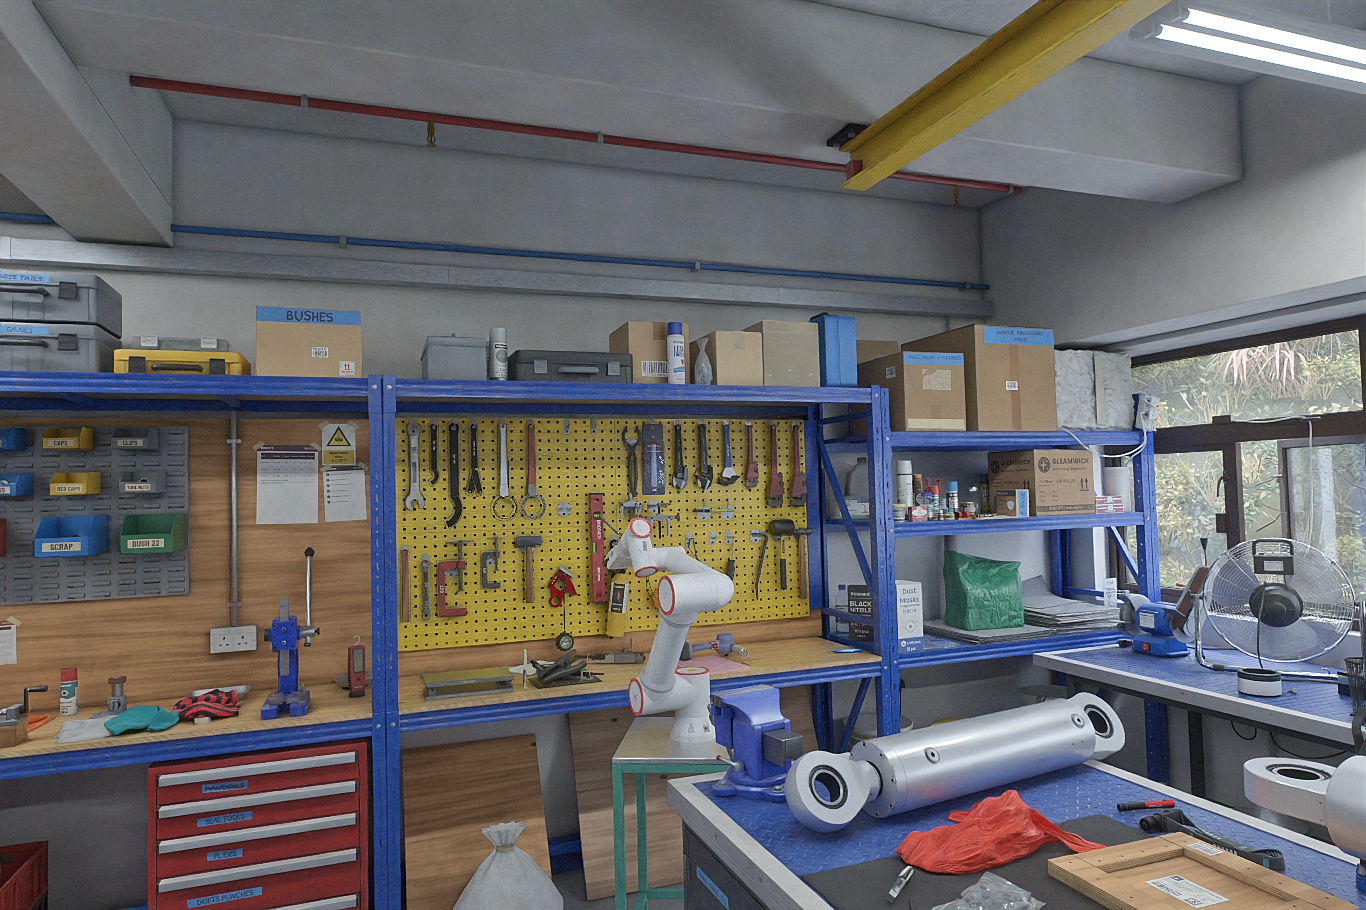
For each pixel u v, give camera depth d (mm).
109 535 3015
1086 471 3925
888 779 1766
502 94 2352
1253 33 2063
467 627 3423
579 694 3041
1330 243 2894
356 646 3025
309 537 3253
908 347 4142
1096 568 4427
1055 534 4547
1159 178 3149
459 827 3300
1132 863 1511
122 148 2541
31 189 2562
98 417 3102
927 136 2342
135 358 2680
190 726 2679
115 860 3057
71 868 3010
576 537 3596
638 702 2682
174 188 3222
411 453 3360
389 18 2123
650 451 3703
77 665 2975
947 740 1862
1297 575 3210
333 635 3266
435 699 2946
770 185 4109
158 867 2586
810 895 1463
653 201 3897
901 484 3696
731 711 2021
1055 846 1631
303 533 3246
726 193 4028
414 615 3355
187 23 1968
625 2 2345
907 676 4252
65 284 2628
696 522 3788
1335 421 3424
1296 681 3077
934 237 4435
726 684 3247
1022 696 4141
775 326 3436
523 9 2244
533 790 3456
